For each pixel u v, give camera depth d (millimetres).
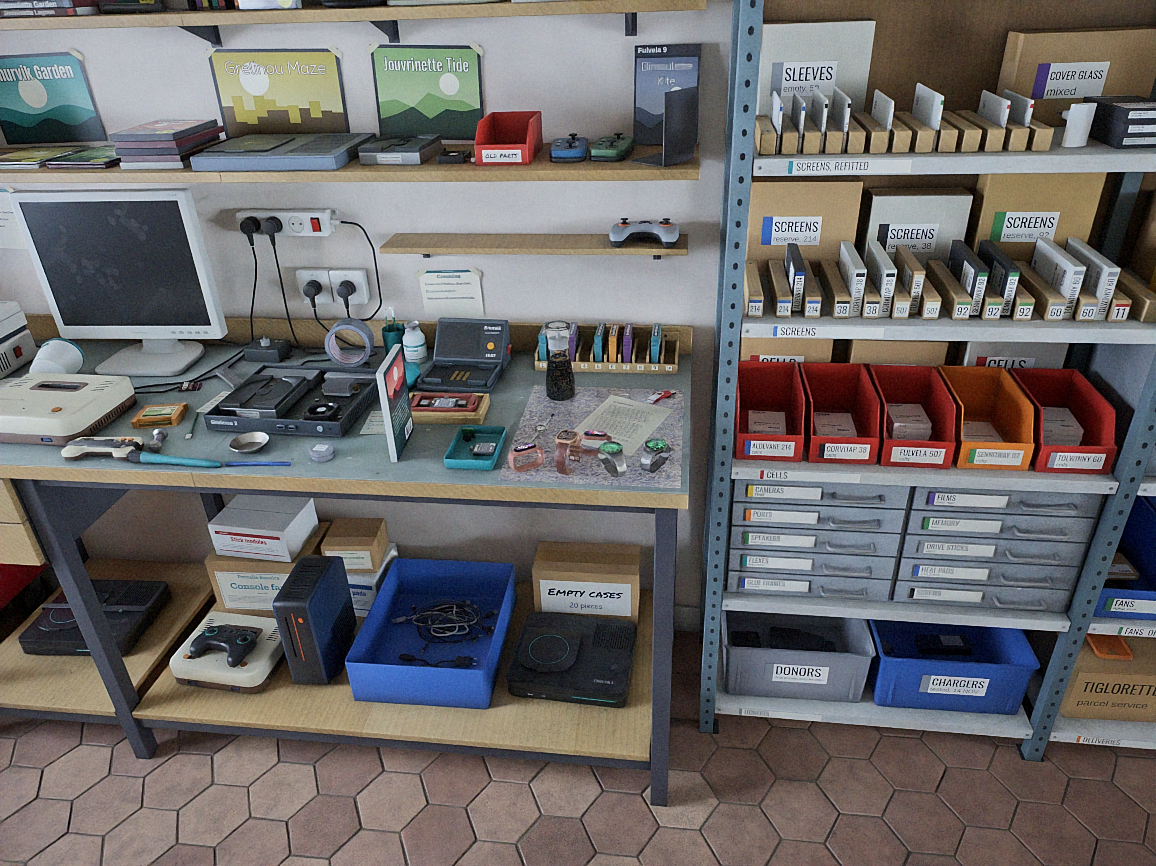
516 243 1844
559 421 1705
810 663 1996
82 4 1580
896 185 1732
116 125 1919
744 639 2235
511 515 2324
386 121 1830
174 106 1880
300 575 2019
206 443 1678
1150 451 1573
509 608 2209
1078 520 1691
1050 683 1886
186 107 1878
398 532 2410
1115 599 1774
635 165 1568
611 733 1909
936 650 2164
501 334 1915
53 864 1864
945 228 1688
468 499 1574
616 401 1772
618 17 1670
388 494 1545
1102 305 1494
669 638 1669
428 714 1977
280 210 1943
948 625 2232
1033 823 1864
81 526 1892
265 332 2101
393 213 1935
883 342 1834
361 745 2116
